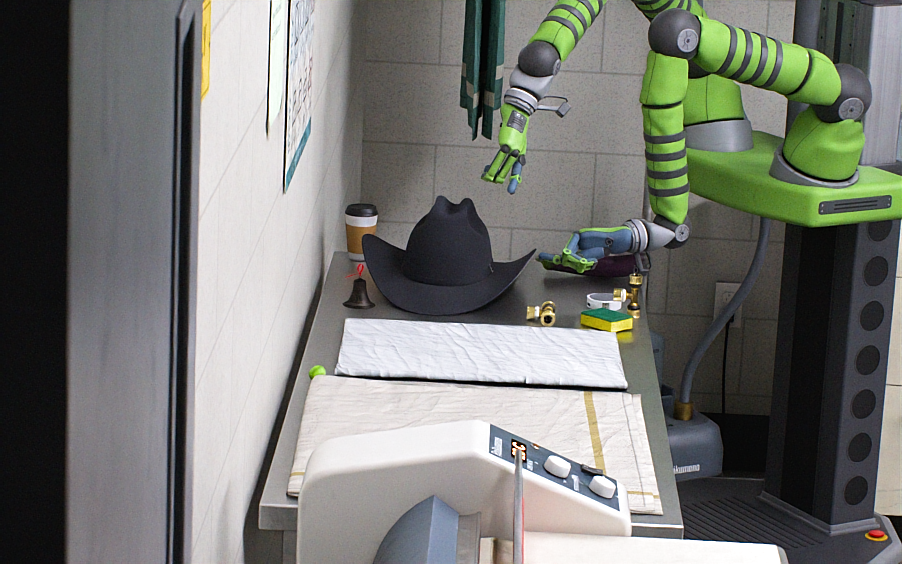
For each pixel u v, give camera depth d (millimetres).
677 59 4749
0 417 933
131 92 1187
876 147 5219
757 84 4853
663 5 5112
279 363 4169
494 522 3320
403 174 6414
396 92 6361
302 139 4349
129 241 1206
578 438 4000
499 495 3311
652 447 3992
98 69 1010
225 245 3224
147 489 1400
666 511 3709
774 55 4831
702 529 5387
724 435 6566
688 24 4737
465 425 3402
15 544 945
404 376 4267
